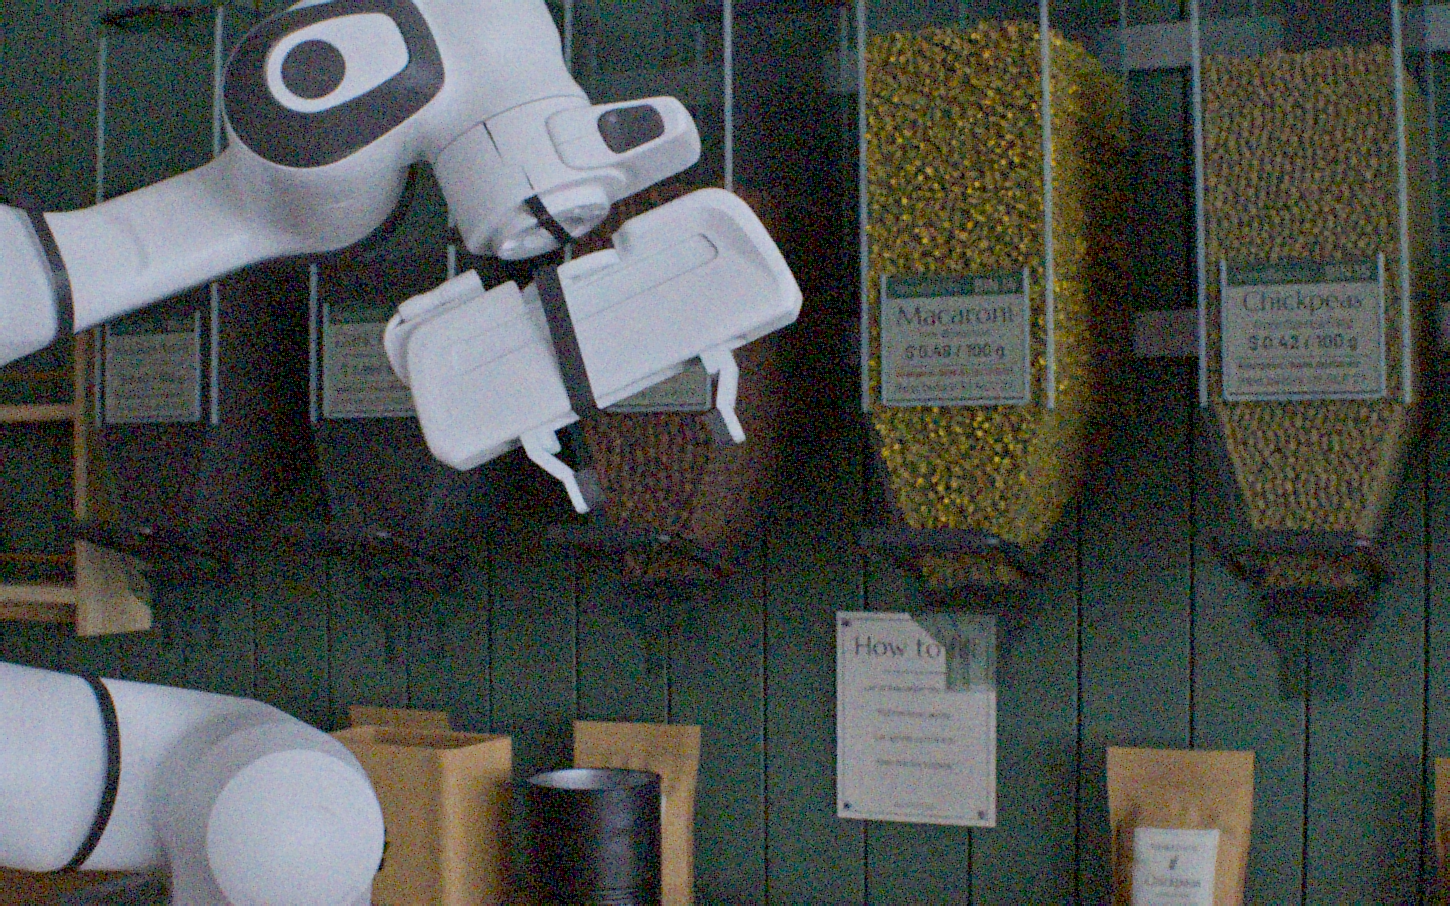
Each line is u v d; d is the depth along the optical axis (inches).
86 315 40.16
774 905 72.28
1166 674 66.12
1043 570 58.28
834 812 71.28
